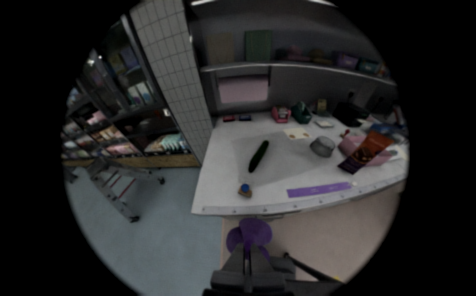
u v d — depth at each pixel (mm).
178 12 317
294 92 637
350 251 524
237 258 74
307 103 661
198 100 709
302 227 784
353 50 374
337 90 584
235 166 396
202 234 837
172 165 1391
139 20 303
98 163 686
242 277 53
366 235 560
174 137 1161
